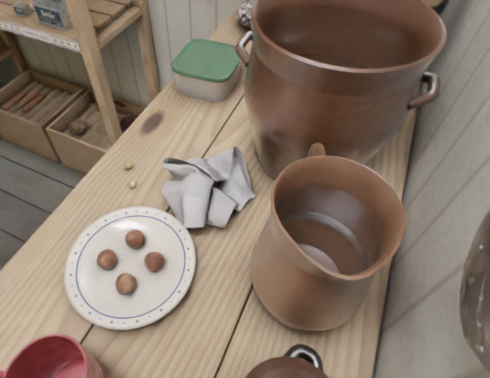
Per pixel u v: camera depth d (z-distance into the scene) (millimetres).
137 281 483
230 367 422
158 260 478
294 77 411
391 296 462
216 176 536
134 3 1188
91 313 448
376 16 520
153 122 697
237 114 708
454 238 338
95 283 481
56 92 1763
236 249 520
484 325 183
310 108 426
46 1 1052
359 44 568
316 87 404
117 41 1405
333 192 397
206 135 671
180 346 438
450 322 289
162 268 495
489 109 365
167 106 727
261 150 560
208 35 1196
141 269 494
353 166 361
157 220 536
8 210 1535
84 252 505
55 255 518
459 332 270
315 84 401
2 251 1411
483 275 199
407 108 453
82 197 584
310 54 609
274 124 472
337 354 429
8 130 1691
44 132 1546
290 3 527
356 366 421
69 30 1063
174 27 1235
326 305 352
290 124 454
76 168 1646
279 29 553
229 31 910
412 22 478
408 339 360
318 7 542
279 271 356
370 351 431
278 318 404
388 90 400
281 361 332
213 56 735
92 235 521
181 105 728
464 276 227
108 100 1186
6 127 1677
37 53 1698
